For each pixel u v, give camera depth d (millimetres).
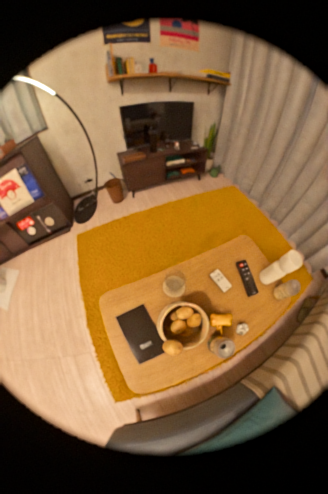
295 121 583
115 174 1476
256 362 564
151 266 971
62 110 694
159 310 479
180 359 372
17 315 685
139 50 498
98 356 620
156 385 315
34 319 700
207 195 1393
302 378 225
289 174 871
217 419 210
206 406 305
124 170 1116
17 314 690
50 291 850
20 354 500
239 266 546
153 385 314
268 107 674
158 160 1172
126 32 317
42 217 983
